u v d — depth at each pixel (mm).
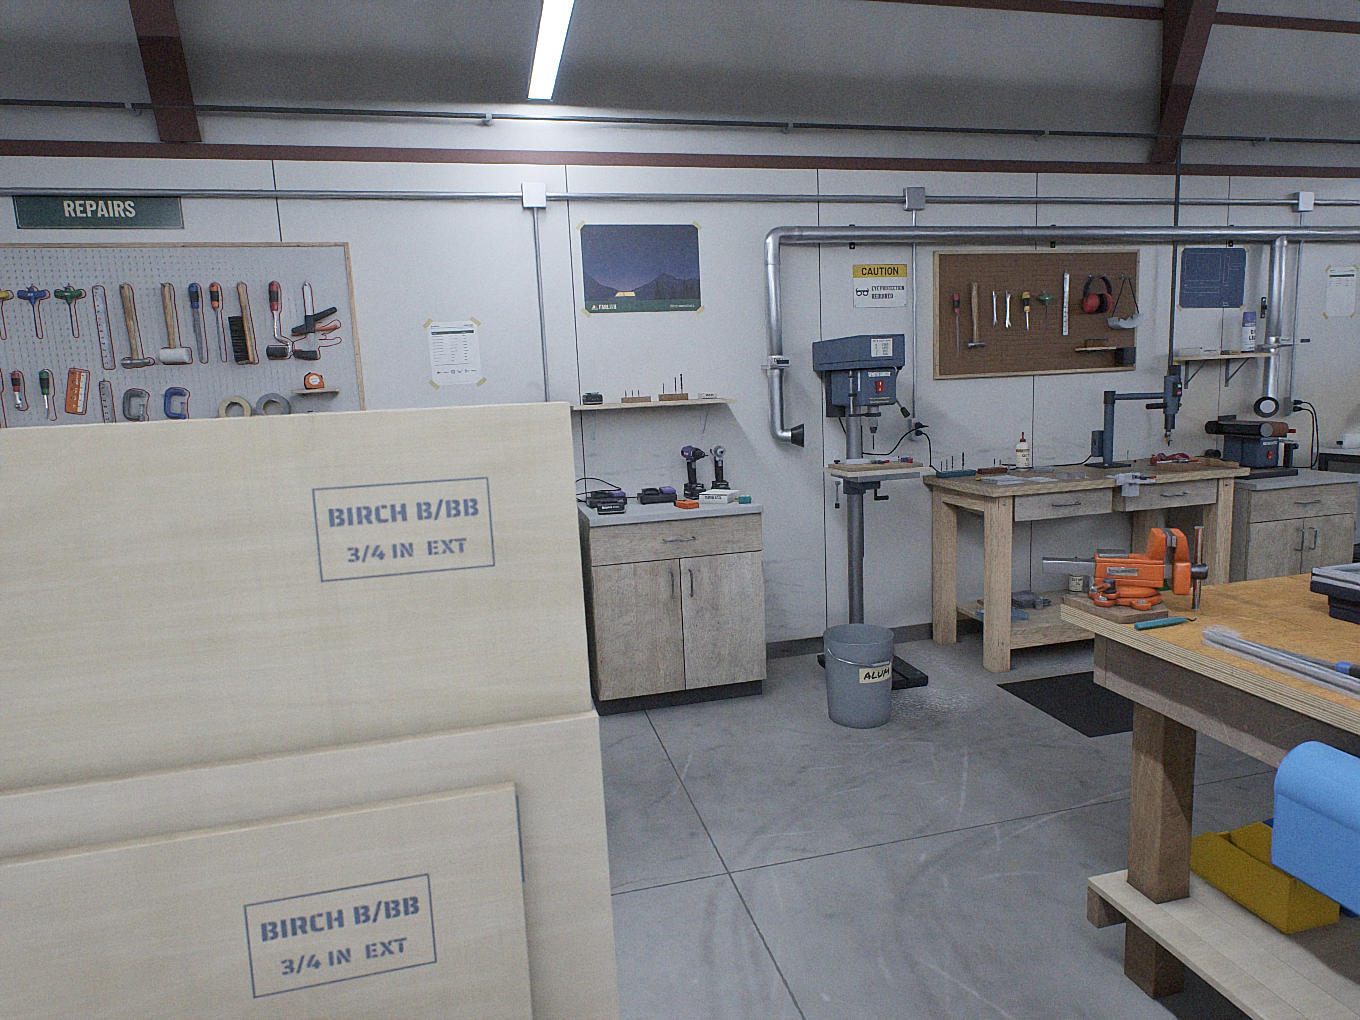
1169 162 4481
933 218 4193
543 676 808
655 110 3804
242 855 720
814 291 4094
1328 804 1206
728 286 3988
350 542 759
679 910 2276
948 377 4296
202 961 717
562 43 3053
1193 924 1770
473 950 772
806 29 3920
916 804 2780
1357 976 1601
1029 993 1916
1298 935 1722
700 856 2532
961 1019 1849
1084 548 4669
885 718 3425
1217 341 4700
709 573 3597
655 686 3606
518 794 791
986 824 2638
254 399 3536
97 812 708
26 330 3307
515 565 796
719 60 3843
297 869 731
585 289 3828
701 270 3946
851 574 4057
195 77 3358
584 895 812
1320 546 4391
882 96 4051
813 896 2311
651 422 3985
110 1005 703
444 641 784
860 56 3999
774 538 4215
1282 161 4652
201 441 725
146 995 709
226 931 721
